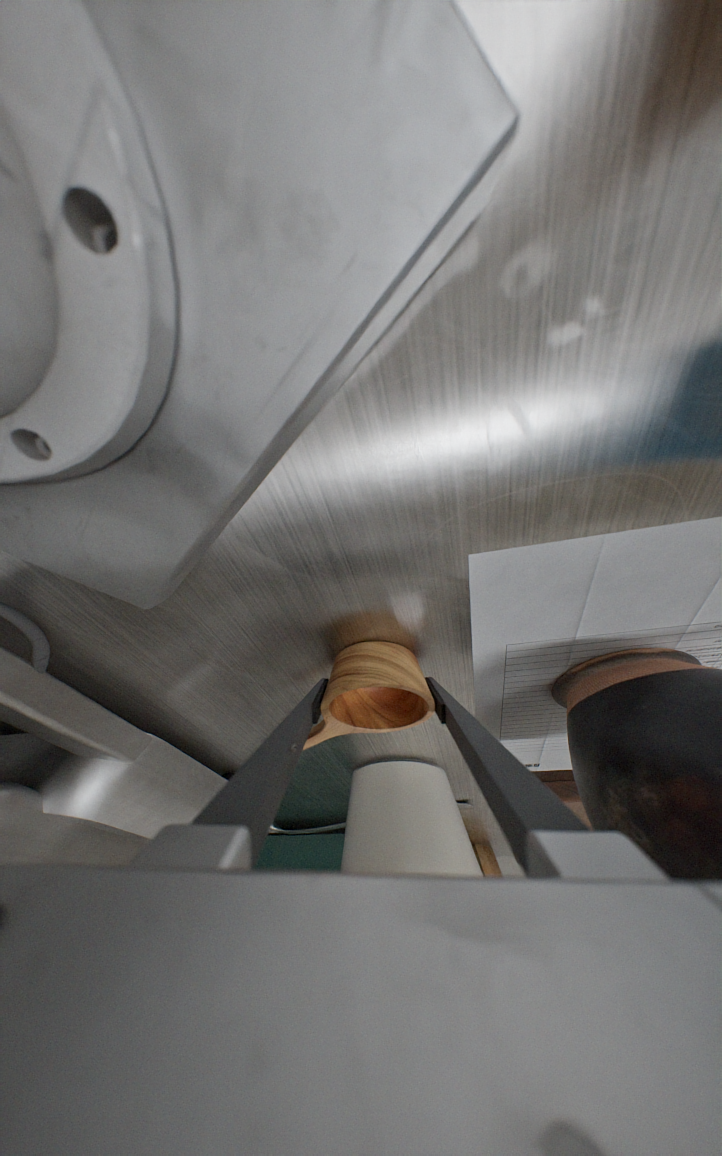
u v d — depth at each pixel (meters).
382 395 0.076
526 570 0.110
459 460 0.086
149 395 0.061
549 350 0.070
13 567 0.114
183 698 0.174
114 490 0.079
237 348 0.060
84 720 0.147
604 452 0.084
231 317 0.057
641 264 0.061
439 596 0.119
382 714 0.135
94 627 0.135
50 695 0.136
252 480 0.080
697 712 0.091
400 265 0.052
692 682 0.104
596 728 0.112
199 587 0.119
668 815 0.077
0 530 0.087
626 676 0.124
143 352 0.054
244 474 0.076
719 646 0.135
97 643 0.143
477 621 0.128
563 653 0.140
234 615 0.128
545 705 0.171
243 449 0.072
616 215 0.057
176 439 0.071
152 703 0.178
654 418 0.078
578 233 0.058
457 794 0.275
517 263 0.061
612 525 0.098
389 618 0.128
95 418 0.060
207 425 0.069
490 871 0.379
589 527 0.099
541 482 0.089
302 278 0.053
